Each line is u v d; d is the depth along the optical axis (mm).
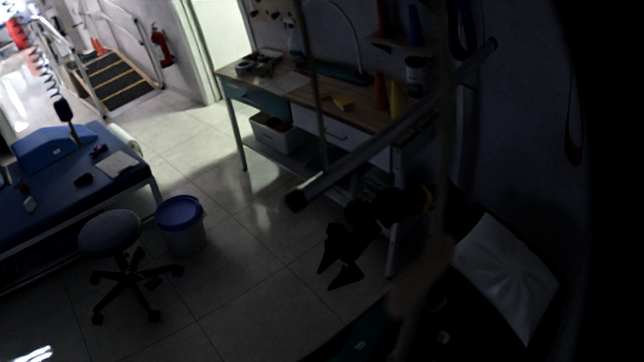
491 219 714
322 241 1857
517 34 471
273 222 2183
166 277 2327
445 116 112
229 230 2345
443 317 731
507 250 590
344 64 1667
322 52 1804
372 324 892
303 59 1830
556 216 456
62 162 3115
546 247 538
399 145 1069
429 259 152
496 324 554
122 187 2517
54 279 2848
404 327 181
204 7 3291
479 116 859
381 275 1466
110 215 2244
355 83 1478
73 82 5620
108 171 2642
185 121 3760
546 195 518
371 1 1239
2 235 2652
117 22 5055
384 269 1476
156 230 2720
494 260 619
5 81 9830
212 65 3568
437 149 1204
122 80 5026
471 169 1000
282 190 2341
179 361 1824
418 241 1427
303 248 1906
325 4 1569
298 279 1781
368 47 1419
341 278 751
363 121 1270
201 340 1851
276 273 1896
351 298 1500
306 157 2079
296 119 1746
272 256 1998
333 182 420
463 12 513
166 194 2988
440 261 148
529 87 501
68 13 8193
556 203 450
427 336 738
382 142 405
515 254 554
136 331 2121
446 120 112
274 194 2357
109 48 5734
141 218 2704
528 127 569
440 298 746
